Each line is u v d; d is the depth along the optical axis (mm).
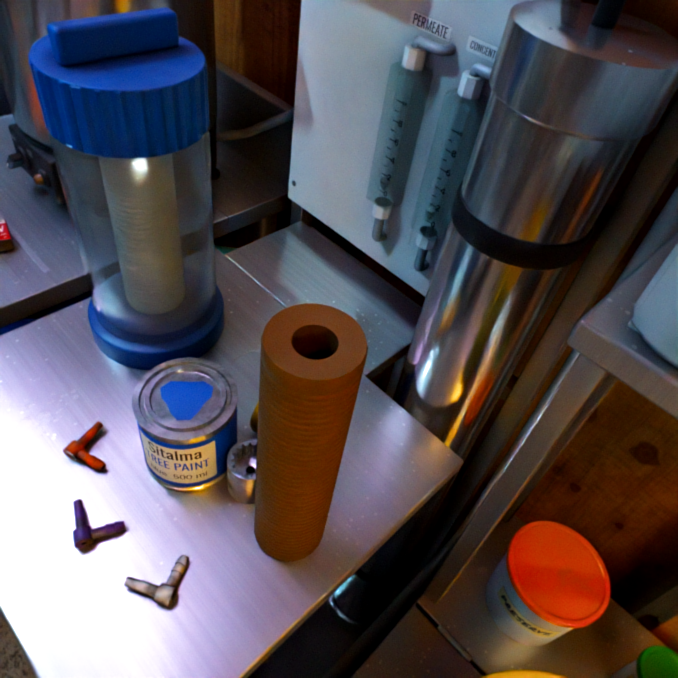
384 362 659
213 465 498
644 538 834
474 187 444
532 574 644
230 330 659
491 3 480
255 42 958
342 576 480
